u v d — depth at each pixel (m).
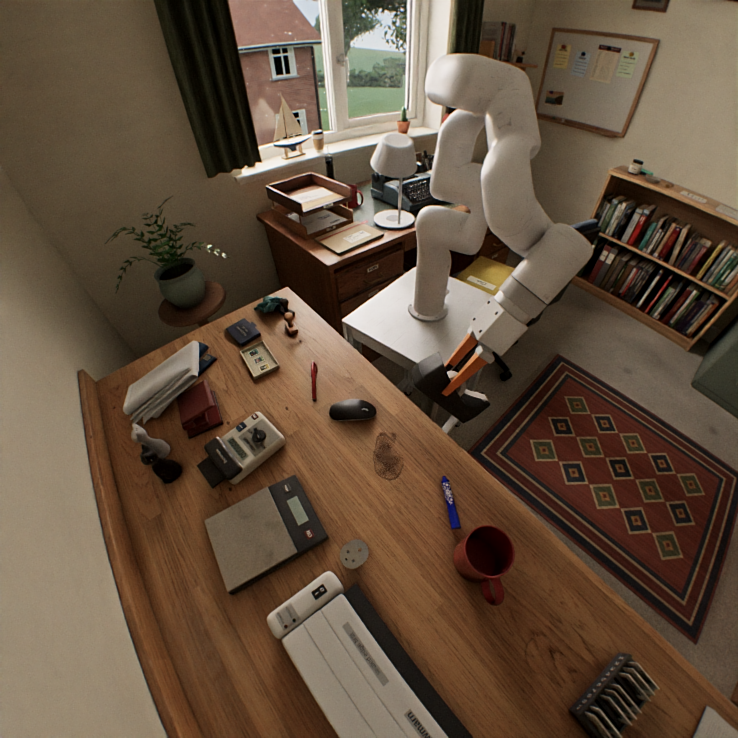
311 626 0.431
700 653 0.891
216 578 0.527
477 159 2.260
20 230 0.800
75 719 0.244
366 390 0.790
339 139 1.729
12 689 0.207
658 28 1.258
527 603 0.489
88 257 1.192
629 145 1.742
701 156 1.464
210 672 0.433
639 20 1.298
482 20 1.535
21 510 0.361
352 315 0.960
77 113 0.874
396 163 1.153
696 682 0.378
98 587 0.422
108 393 0.807
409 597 0.506
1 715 0.181
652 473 1.363
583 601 0.482
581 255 0.401
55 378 0.651
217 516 0.569
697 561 1.096
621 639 0.438
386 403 0.763
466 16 1.366
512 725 0.381
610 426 1.540
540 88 1.939
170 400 0.692
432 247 0.769
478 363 0.504
